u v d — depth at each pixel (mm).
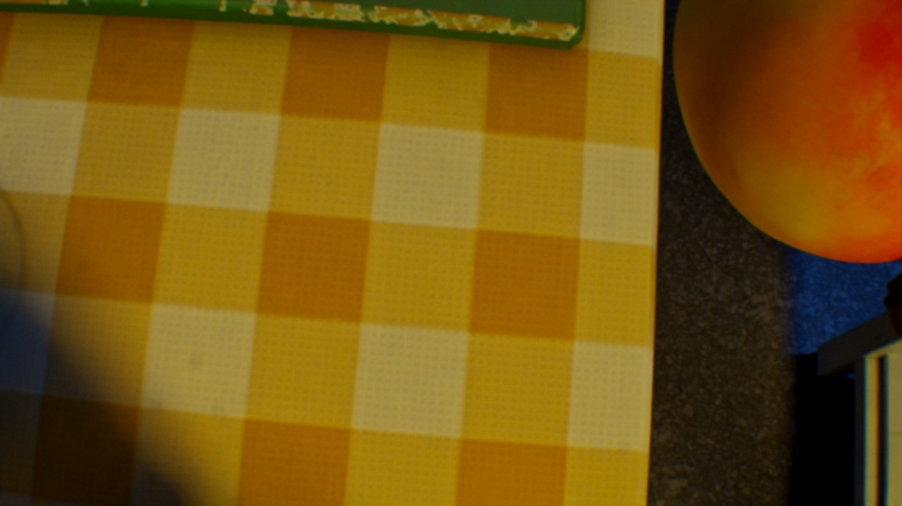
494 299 284
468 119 294
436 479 274
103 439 271
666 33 1110
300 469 272
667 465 1016
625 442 278
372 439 275
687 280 1055
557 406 279
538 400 279
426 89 295
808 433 1029
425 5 287
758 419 1029
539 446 276
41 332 276
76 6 287
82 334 277
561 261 287
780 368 1041
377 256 285
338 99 294
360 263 284
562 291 285
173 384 275
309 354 279
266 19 290
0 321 276
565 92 297
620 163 293
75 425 272
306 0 286
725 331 1046
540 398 279
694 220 1068
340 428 275
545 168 292
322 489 272
